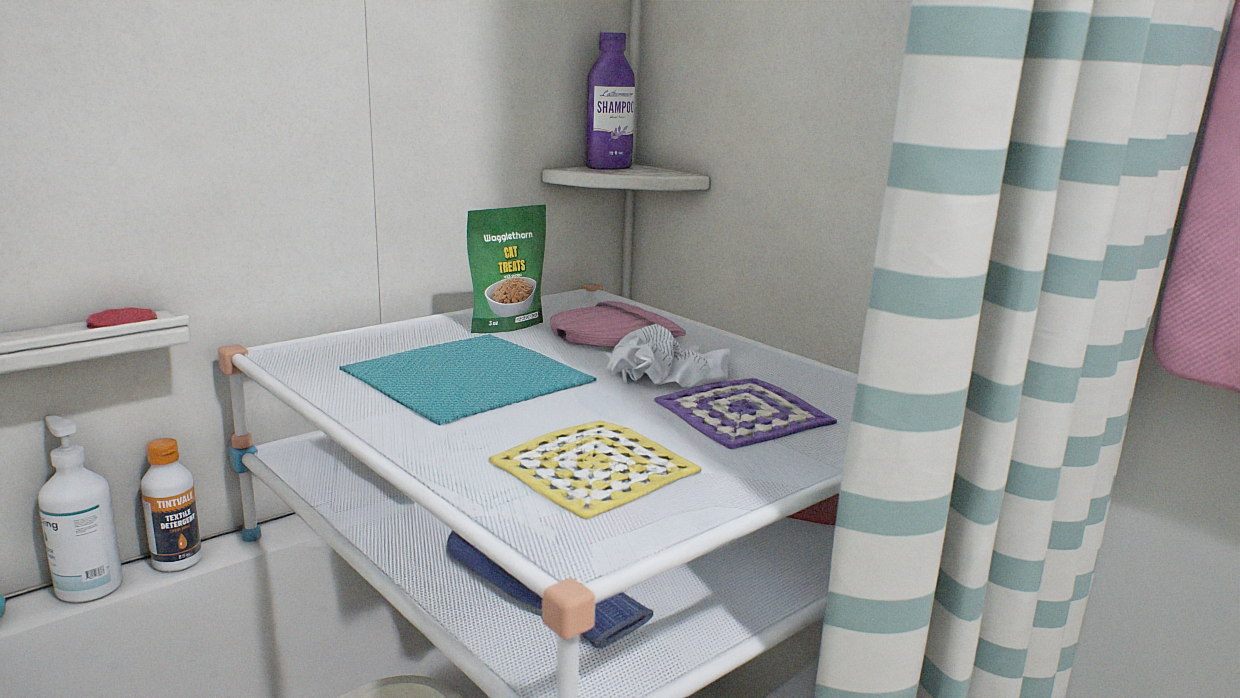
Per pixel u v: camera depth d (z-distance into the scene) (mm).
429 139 1309
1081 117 711
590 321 1276
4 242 1007
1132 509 1048
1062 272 743
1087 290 741
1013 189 686
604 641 835
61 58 998
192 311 1156
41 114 999
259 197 1174
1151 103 762
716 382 1102
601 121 1432
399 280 1335
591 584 688
